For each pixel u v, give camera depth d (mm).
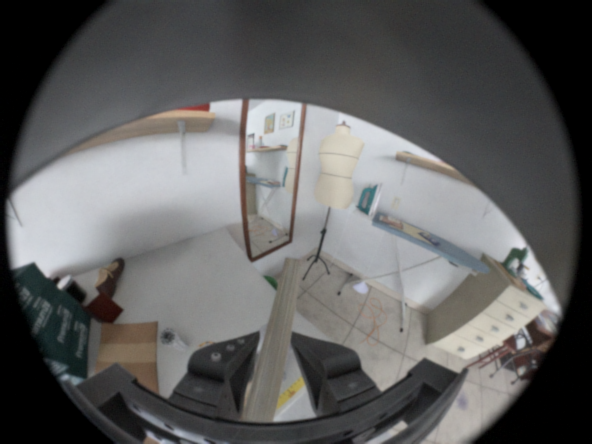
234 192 581
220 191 524
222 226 594
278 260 1096
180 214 413
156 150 255
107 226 158
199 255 389
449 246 454
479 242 316
